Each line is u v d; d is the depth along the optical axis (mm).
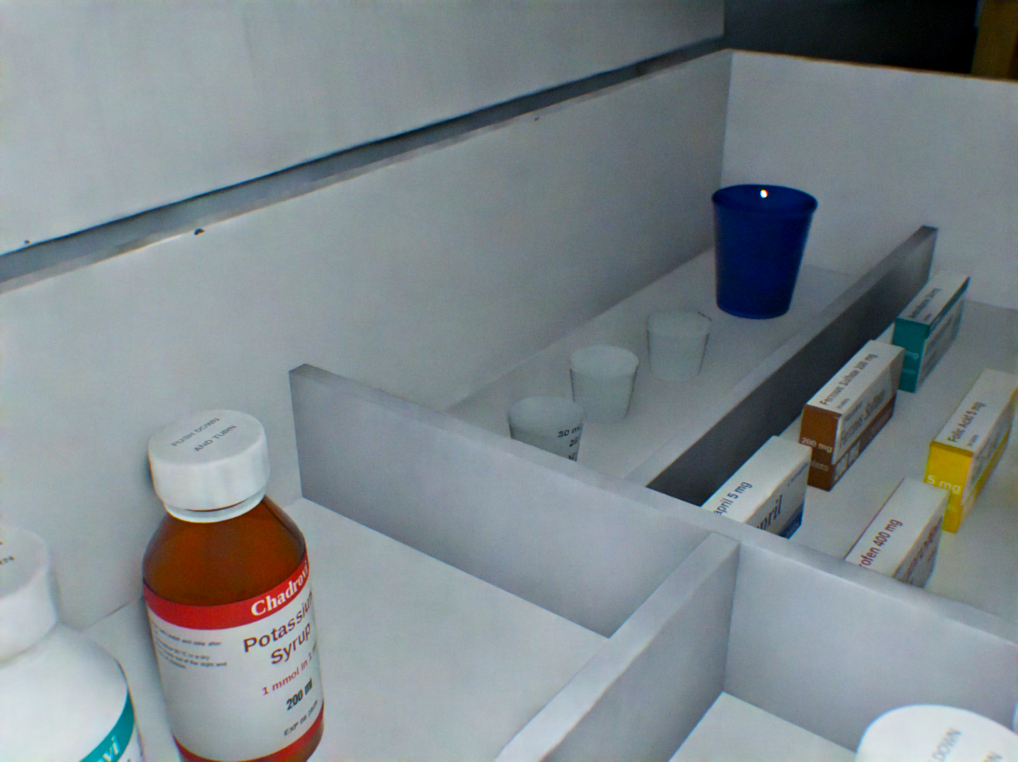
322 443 529
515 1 626
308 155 517
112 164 433
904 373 656
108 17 422
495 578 488
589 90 849
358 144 543
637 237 786
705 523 404
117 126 432
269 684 365
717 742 405
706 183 858
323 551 516
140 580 484
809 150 825
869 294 685
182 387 473
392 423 491
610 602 448
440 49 580
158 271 445
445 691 430
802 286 819
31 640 266
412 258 579
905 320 646
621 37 724
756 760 397
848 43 1294
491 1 608
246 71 479
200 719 368
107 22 422
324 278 528
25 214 407
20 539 278
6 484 414
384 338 578
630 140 738
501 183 628
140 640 459
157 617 355
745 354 711
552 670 441
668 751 392
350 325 553
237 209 480
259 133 491
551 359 706
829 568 379
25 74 399
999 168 747
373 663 445
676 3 776
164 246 444
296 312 518
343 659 447
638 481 478
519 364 700
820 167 825
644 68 754
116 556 468
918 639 364
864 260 832
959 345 722
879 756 210
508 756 302
